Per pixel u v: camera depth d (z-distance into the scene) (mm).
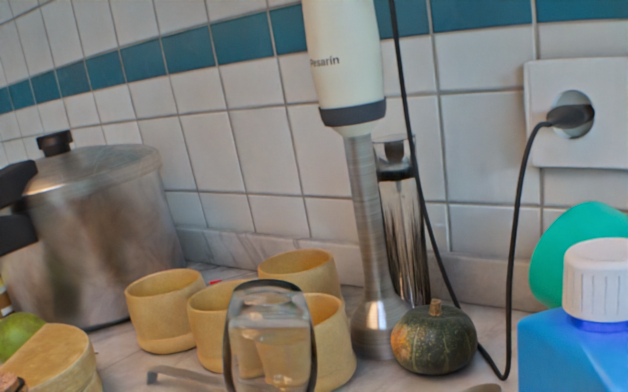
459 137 588
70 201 664
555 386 264
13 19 952
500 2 503
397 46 467
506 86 537
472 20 525
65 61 915
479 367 537
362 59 459
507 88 538
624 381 226
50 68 949
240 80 720
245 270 861
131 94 854
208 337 573
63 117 988
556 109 490
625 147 489
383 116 493
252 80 709
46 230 669
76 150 729
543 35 497
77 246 685
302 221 767
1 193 612
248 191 801
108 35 825
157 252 751
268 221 805
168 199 914
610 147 496
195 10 709
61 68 928
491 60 534
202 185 852
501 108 550
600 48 475
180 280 694
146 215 730
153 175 744
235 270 867
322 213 740
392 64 594
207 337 574
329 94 474
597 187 531
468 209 618
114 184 681
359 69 461
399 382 534
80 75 905
